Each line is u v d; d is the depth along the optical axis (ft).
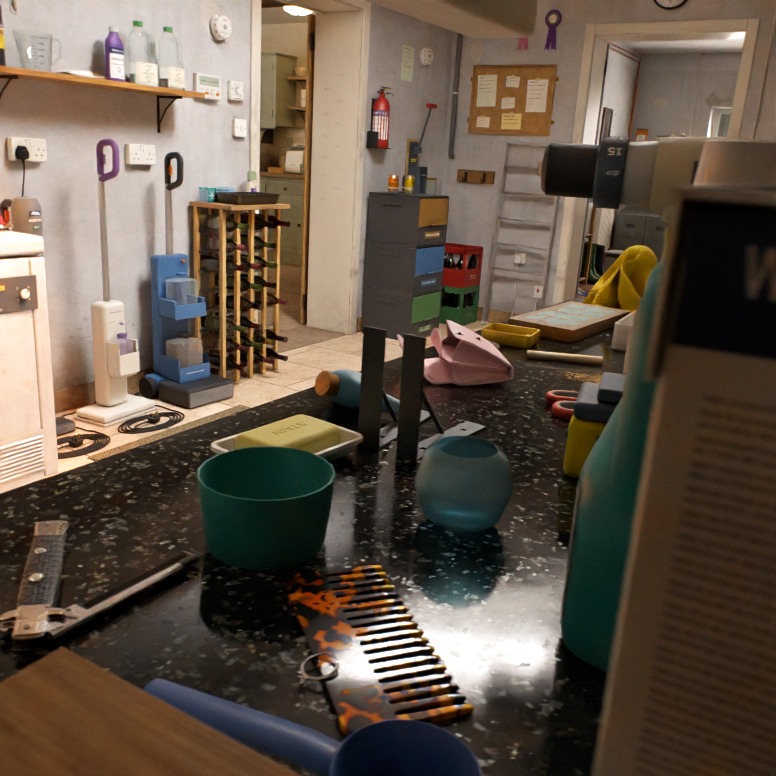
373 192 16.230
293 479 1.799
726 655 0.452
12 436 8.226
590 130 17.258
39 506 1.795
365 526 1.794
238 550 1.567
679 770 0.483
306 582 1.522
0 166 9.655
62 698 0.665
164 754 0.611
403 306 16.394
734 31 14.986
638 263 4.581
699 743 0.473
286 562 1.590
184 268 11.913
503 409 2.706
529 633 1.422
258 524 1.537
